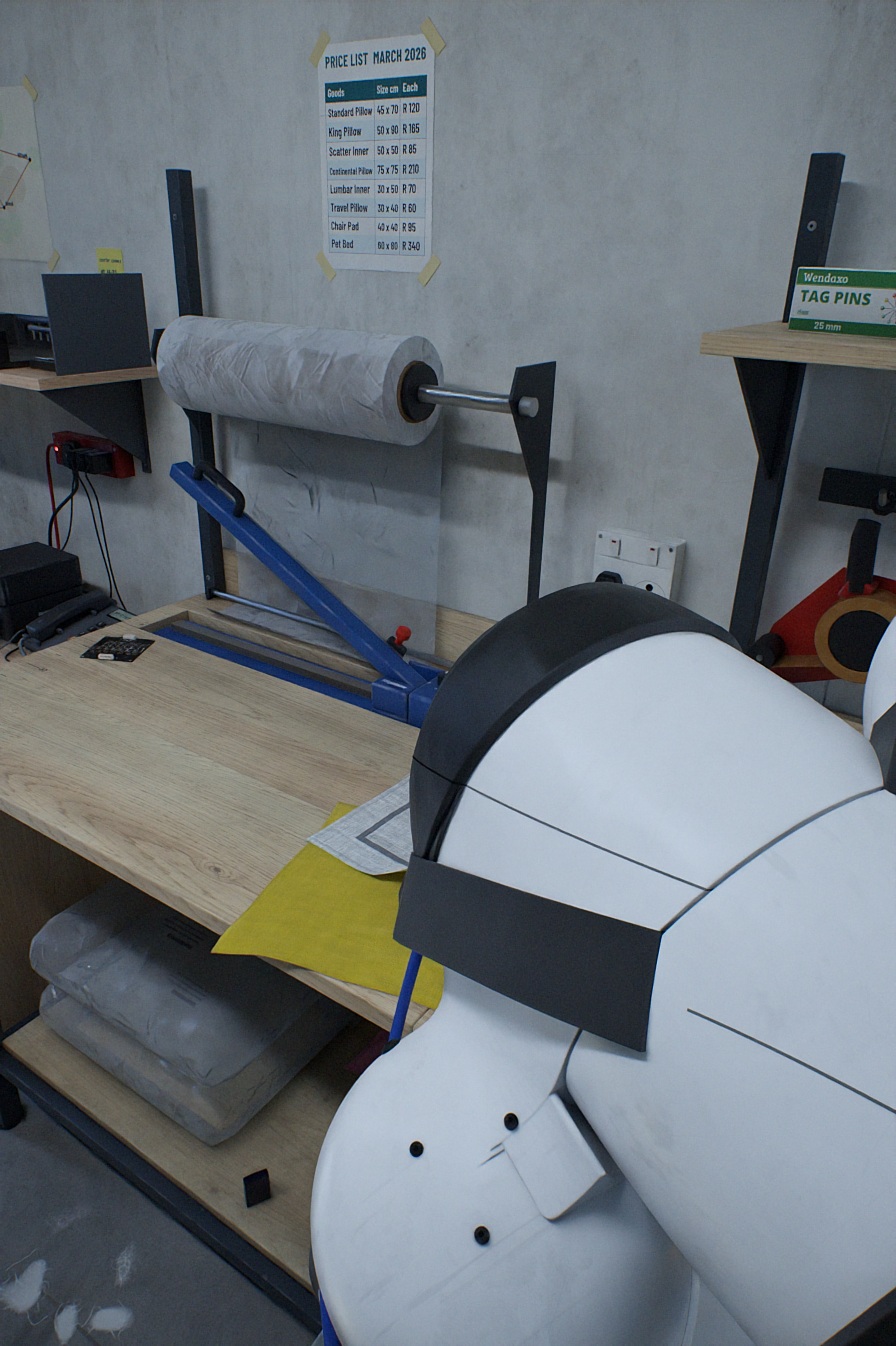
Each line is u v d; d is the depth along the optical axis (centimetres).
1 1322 140.4
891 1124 14.7
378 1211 21.0
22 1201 158.0
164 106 152.6
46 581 189.2
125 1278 146.8
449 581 153.3
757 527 114.5
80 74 160.6
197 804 113.8
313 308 149.7
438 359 132.3
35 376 154.5
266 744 127.8
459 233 130.6
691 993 16.9
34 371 160.0
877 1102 14.8
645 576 128.1
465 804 22.5
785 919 16.6
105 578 209.1
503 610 149.1
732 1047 16.2
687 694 20.5
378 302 142.2
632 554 128.1
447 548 151.2
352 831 109.1
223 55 142.6
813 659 113.6
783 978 16.2
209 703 138.6
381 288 141.1
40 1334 139.0
